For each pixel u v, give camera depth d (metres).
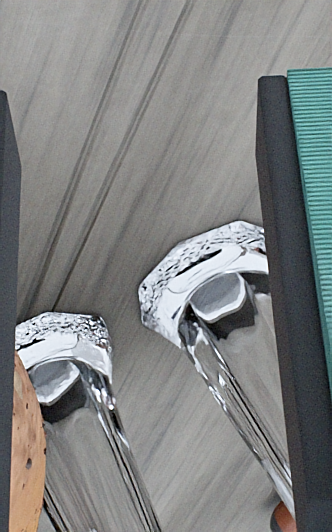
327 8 0.305
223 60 0.303
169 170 0.327
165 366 0.401
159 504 0.477
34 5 0.266
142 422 0.423
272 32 0.303
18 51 0.274
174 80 0.302
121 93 0.297
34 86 0.284
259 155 0.086
